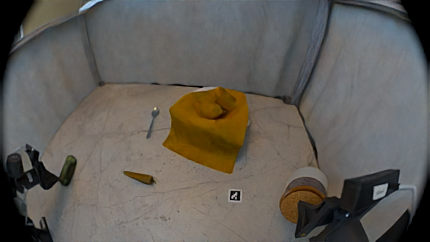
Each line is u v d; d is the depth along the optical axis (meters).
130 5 0.413
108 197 0.289
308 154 0.458
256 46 0.549
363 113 0.233
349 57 0.268
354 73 0.265
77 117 0.515
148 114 0.568
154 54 0.629
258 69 0.641
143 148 0.442
